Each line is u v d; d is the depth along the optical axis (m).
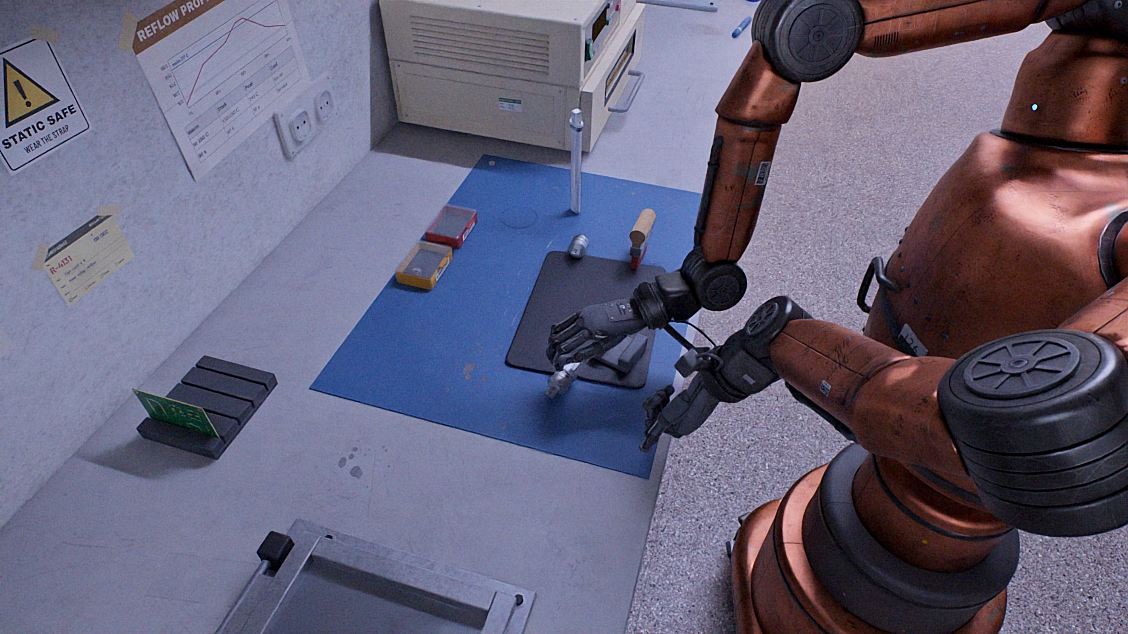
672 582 1.675
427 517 0.797
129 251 0.864
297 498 0.812
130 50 0.803
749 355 0.706
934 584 1.020
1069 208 0.653
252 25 0.983
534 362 0.963
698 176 1.321
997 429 0.372
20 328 0.750
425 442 0.872
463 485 0.828
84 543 0.767
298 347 0.985
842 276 2.506
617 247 1.158
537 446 0.868
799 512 1.262
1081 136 0.710
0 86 0.675
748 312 2.361
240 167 1.024
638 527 0.793
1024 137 0.749
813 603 1.144
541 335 1.001
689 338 1.011
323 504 0.807
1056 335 0.404
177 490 0.817
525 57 1.237
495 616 0.670
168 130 0.882
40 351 0.779
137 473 0.832
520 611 0.708
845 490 1.132
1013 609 1.642
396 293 1.067
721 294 0.843
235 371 0.921
